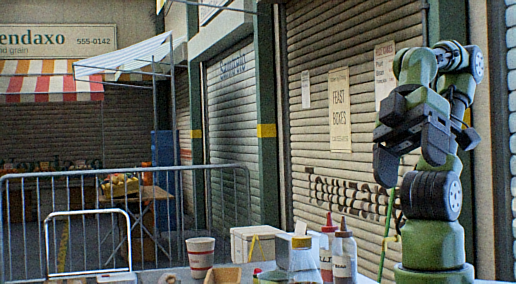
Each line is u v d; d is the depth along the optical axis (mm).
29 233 10663
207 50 8880
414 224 1076
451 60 1126
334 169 5236
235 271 1842
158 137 10365
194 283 1860
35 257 8444
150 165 10901
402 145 994
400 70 1040
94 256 8359
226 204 9159
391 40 4181
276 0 6119
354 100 4783
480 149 3200
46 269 4600
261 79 6398
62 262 8030
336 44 5082
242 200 8294
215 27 8120
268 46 6414
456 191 1071
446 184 1043
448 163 1090
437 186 1046
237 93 8275
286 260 1980
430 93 958
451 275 1032
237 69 8225
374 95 4457
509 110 3076
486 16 3115
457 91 1161
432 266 1044
